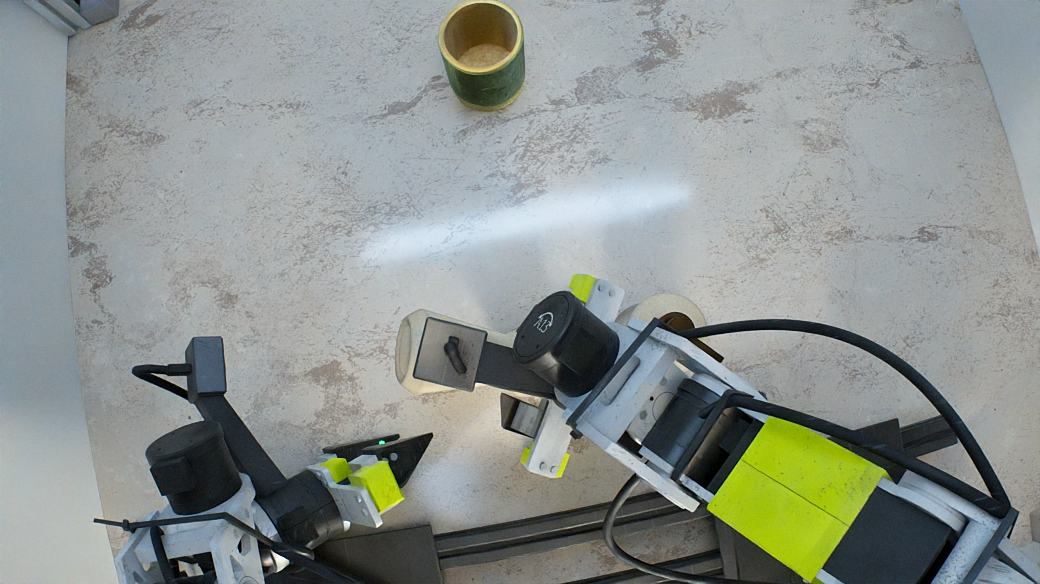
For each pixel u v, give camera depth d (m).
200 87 0.720
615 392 0.446
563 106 0.713
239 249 0.699
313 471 0.493
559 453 0.561
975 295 0.688
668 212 0.700
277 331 0.689
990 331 0.683
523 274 0.694
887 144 0.708
